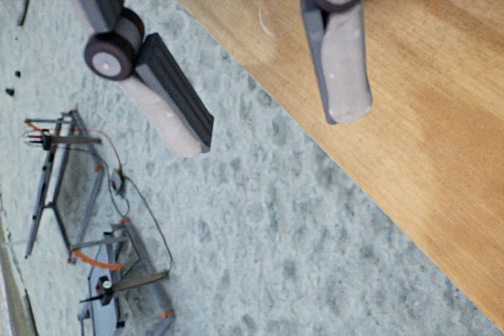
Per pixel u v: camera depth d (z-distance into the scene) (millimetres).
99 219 2952
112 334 2083
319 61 89
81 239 3238
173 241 2151
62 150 3543
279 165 1521
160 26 2143
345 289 1320
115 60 89
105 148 2799
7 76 5131
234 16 583
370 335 1256
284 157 1499
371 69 420
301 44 490
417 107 385
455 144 360
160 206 2241
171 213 2152
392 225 1181
